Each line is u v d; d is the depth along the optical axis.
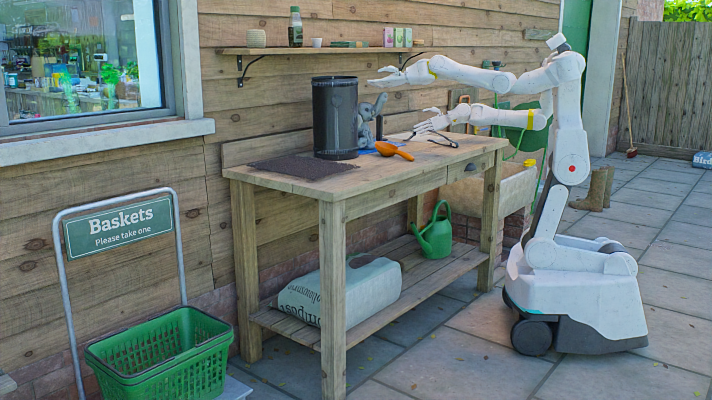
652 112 7.028
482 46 3.921
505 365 2.453
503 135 4.404
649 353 2.539
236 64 2.253
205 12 2.088
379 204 2.189
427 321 2.846
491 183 3.012
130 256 2.016
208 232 2.283
